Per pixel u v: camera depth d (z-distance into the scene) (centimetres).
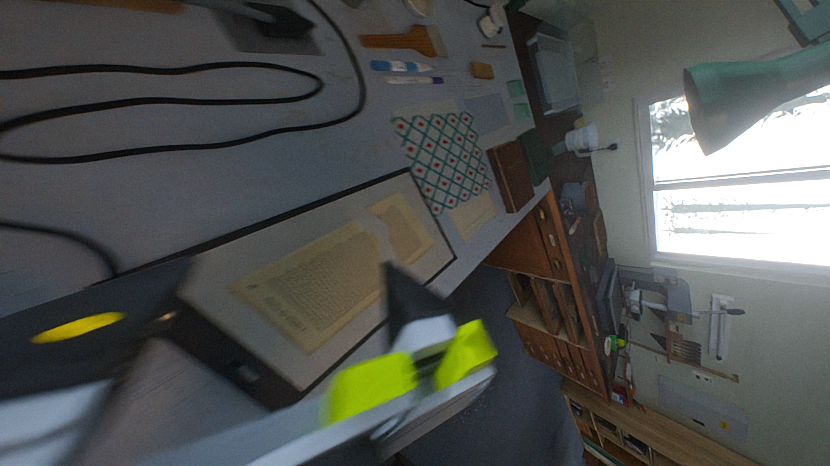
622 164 128.1
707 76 30.0
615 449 291.2
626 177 130.5
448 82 48.4
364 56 35.0
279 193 26.9
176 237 21.2
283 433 6.0
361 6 33.8
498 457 182.6
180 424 21.1
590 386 168.6
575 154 113.9
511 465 196.4
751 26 78.7
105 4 17.9
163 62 20.9
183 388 21.3
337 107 31.9
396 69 38.1
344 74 32.7
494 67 61.7
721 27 82.7
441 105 46.7
